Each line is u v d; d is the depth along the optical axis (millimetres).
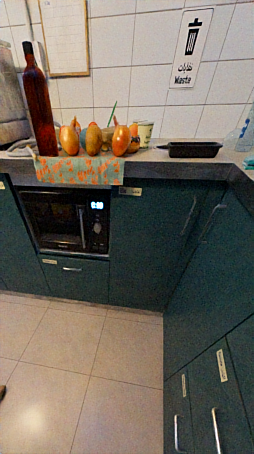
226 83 678
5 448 845
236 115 736
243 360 370
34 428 895
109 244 874
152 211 693
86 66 705
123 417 918
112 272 1005
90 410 942
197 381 553
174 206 663
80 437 867
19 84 738
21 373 1078
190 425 548
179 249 804
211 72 665
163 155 601
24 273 1173
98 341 1210
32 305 1436
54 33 658
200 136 805
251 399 331
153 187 627
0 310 1409
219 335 476
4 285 1341
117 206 704
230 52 624
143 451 828
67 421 911
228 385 403
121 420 909
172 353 853
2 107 677
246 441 325
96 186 674
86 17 620
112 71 708
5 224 883
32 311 1395
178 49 638
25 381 1046
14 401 977
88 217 789
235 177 490
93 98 776
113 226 777
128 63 685
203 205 641
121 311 1377
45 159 600
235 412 366
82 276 1083
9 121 729
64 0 602
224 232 550
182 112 758
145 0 580
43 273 1135
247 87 676
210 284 582
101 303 1279
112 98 765
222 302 490
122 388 1010
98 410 941
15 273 1193
